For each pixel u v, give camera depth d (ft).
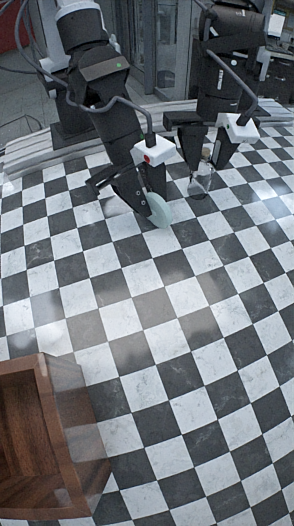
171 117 0.904
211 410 0.866
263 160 1.587
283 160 1.598
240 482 0.693
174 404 0.889
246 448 0.768
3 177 1.600
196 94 5.867
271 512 0.589
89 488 0.478
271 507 0.603
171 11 10.926
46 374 0.587
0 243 1.302
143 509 0.663
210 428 0.829
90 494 0.462
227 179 1.477
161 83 8.783
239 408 0.858
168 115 0.915
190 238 1.263
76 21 0.567
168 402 0.894
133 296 1.123
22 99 9.055
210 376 0.936
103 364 0.980
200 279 1.150
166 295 1.119
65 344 1.024
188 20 4.123
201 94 0.836
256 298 1.090
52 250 1.260
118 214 1.356
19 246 1.284
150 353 0.997
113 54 0.672
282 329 1.007
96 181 0.979
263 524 0.562
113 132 0.887
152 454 0.789
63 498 0.463
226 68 0.626
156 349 1.004
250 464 0.729
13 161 1.478
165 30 12.812
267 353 0.961
